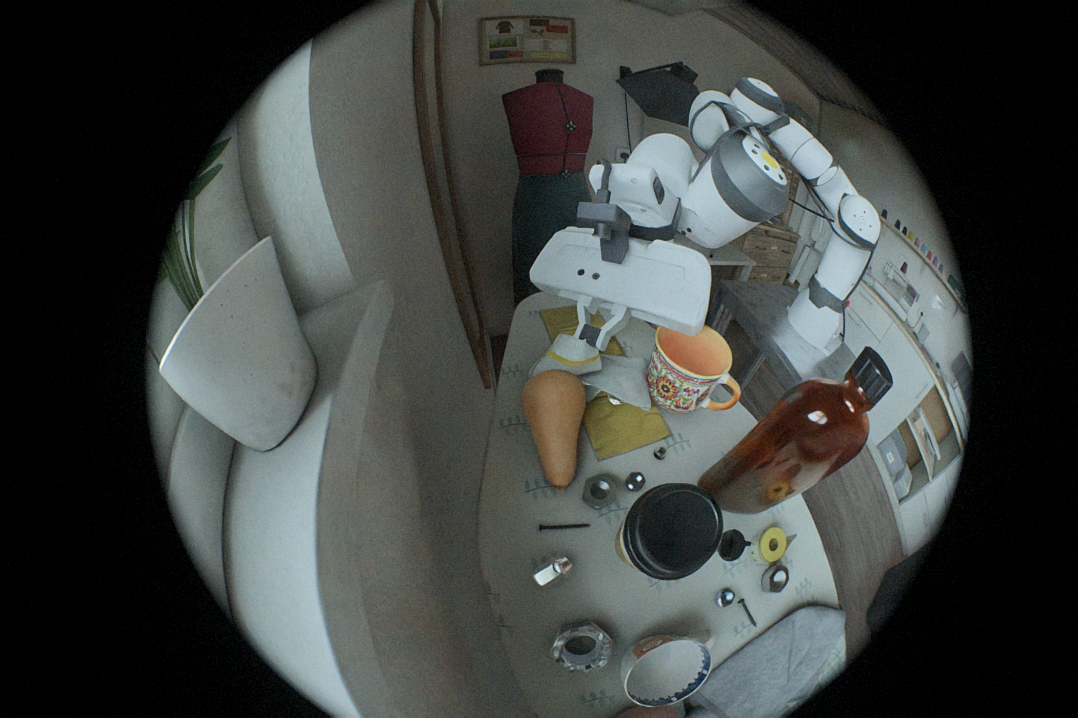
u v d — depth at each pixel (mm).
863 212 156
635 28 400
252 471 63
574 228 295
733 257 1081
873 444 865
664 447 271
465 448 468
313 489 67
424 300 392
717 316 641
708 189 209
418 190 380
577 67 628
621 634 143
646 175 177
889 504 551
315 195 104
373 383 190
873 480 756
